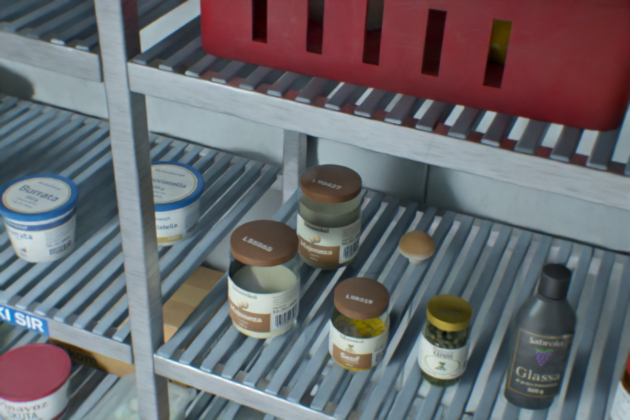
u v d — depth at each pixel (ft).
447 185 4.388
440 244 4.147
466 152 2.441
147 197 3.116
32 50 2.911
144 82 2.786
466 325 3.171
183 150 4.792
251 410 5.906
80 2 3.190
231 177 4.558
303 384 3.343
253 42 2.723
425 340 3.242
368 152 4.480
